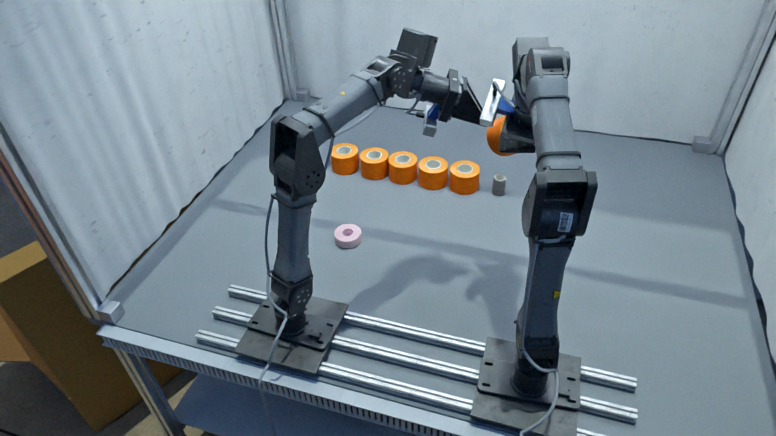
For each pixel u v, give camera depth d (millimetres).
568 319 1199
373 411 1056
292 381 1112
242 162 1715
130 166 1315
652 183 1552
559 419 995
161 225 1469
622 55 1591
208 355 1168
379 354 1126
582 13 1553
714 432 992
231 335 1203
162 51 1354
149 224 1417
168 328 1225
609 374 1068
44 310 1508
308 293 1104
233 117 1702
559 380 1044
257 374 1128
